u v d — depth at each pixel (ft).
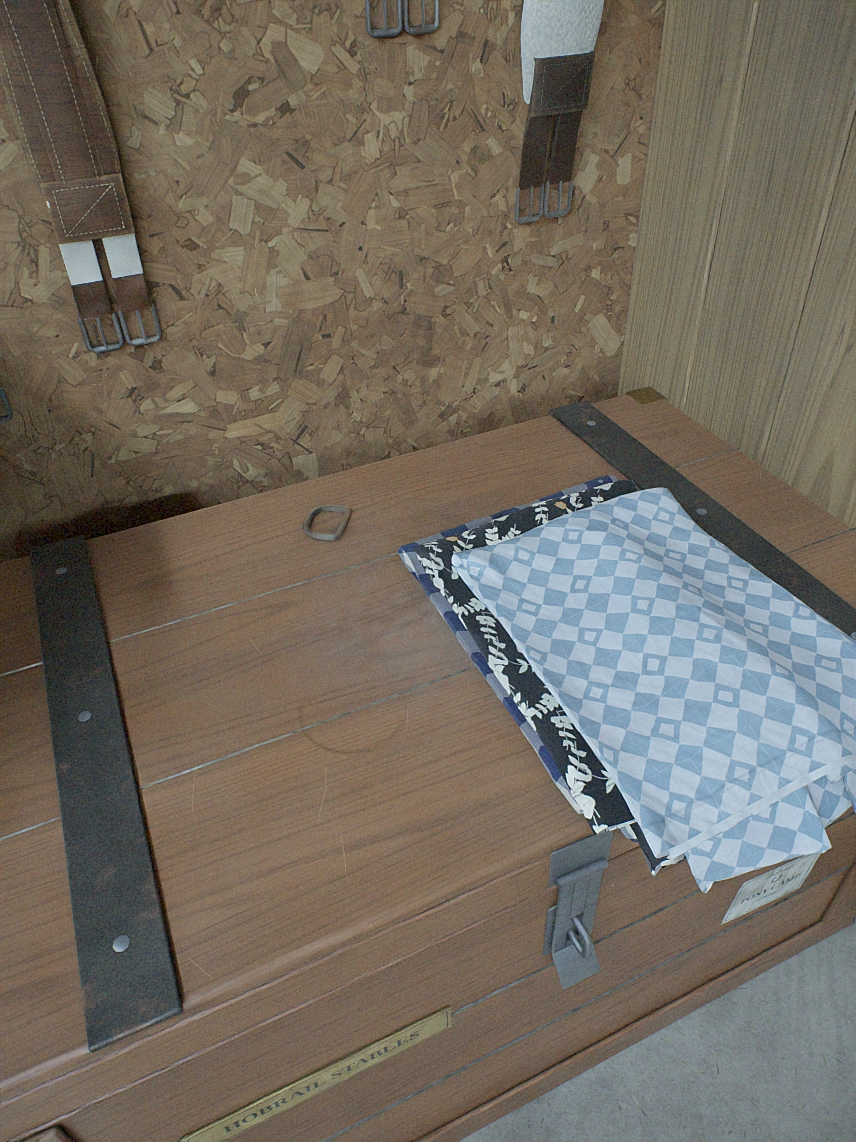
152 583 2.404
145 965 1.524
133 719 2.006
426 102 2.664
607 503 2.428
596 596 2.130
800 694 1.831
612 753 1.763
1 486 2.815
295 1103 1.916
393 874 1.664
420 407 3.348
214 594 2.356
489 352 3.333
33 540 2.980
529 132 2.806
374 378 3.180
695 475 2.734
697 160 2.866
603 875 1.910
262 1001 1.581
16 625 2.285
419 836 1.729
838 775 1.753
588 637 2.042
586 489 2.581
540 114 2.752
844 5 2.209
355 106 2.581
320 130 2.579
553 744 1.806
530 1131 2.711
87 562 2.467
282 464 3.232
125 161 2.407
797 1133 2.679
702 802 1.716
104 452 2.898
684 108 2.850
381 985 1.758
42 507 2.921
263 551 2.502
